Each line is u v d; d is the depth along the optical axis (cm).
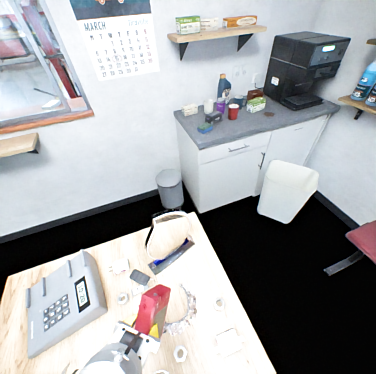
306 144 171.1
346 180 165.2
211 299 55.7
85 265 56.3
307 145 172.7
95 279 56.4
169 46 125.7
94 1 100.1
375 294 136.3
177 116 149.4
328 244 163.9
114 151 161.5
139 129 156.5
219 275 60.2
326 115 154.3
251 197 204.7
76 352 48.9
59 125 133.1
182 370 45.6
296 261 155.3
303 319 128.3
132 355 24.6
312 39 124.3
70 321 49.0
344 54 138.9
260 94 154.3
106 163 166.3
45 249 174.1
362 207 159.3
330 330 123.6
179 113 152.8
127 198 202.0
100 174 171.5
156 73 133.6
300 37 130.7
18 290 60.1
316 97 150.7
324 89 159.6
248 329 50.4
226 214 191.0
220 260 159.0
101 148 155.5
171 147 180.0
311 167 194.9
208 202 173.4
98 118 139.4
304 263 153.8
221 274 60.4
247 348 47.8
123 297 57.2
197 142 122.5
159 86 140.0
